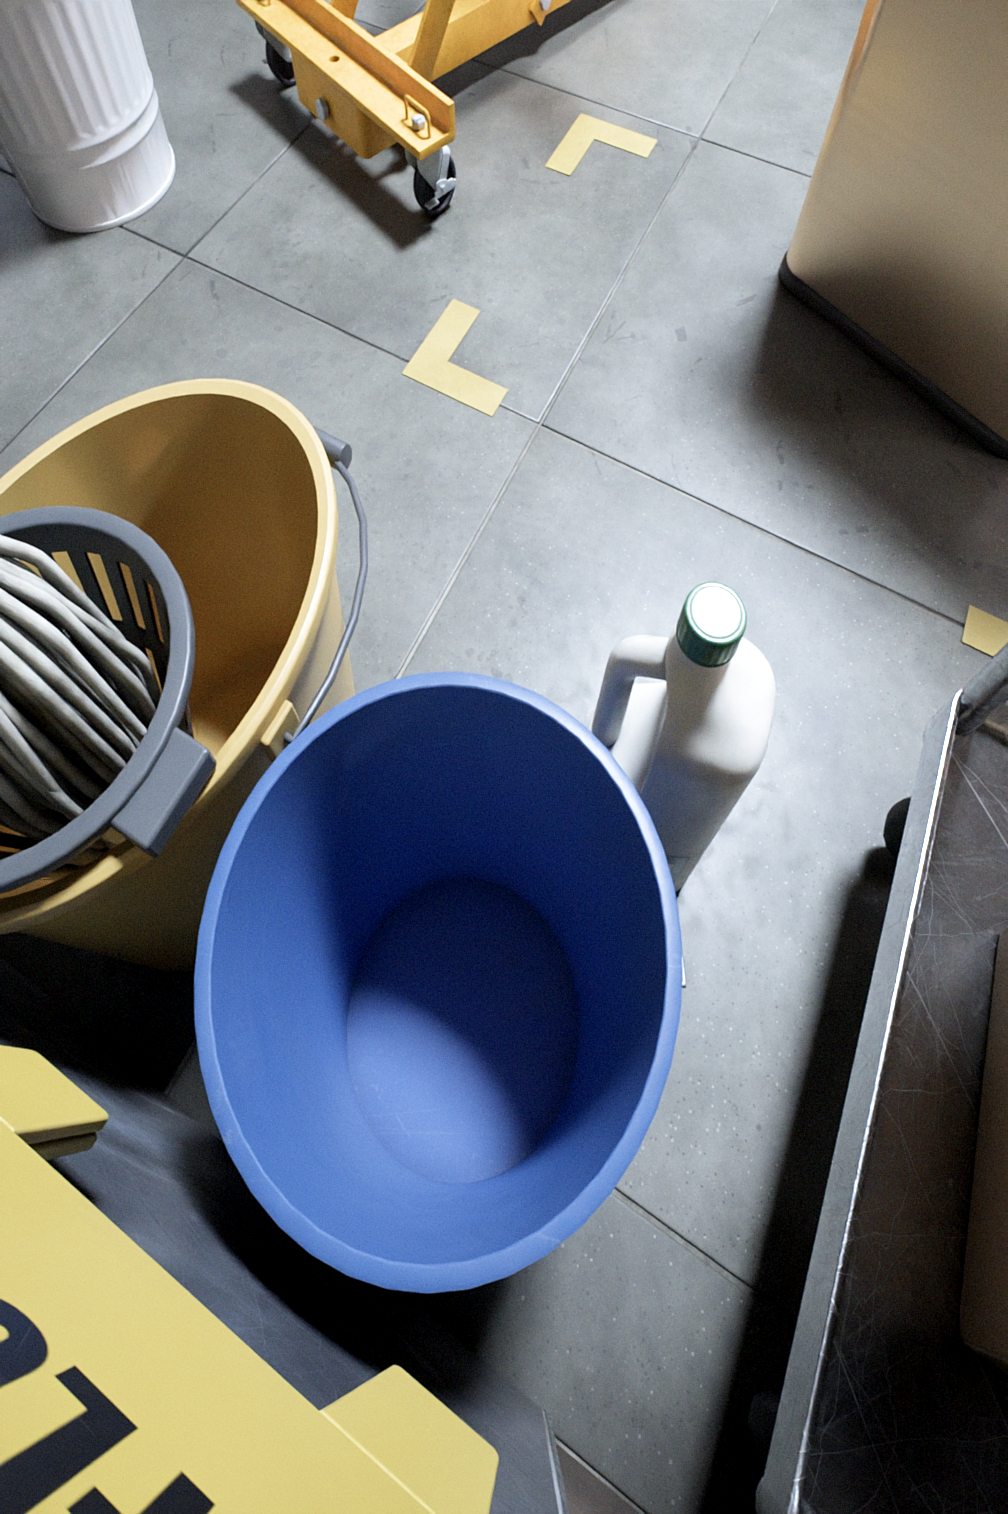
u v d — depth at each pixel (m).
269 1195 0.324
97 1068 0.499
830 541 0.791
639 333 0.927
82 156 0.945
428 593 0.766
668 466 0.836
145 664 0.444
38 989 0.597
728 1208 0.541
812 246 0.905
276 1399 0.177
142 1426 0.136
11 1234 0.164
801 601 0.760
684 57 1.196
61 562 0.535
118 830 0.366
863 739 0.695
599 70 1.181
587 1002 0.556
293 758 0.410
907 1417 0.372
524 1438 0.409
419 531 0.800
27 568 0.382
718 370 0.899
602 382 0.892
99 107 0.922
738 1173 0.550
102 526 0.437
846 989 0.603
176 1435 0.141
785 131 1.108
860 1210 0.408
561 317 0.940
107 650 0.407
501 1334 0.511
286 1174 0.347
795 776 0.680
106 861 0.376
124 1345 0.155
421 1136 0.558
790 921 0.626
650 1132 0.561
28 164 0.949
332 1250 0.315
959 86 0.705
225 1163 0.504
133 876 0.406
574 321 0.937
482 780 0.508
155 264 0.988
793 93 1.150
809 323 0.933
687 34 1.225
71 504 0.522
